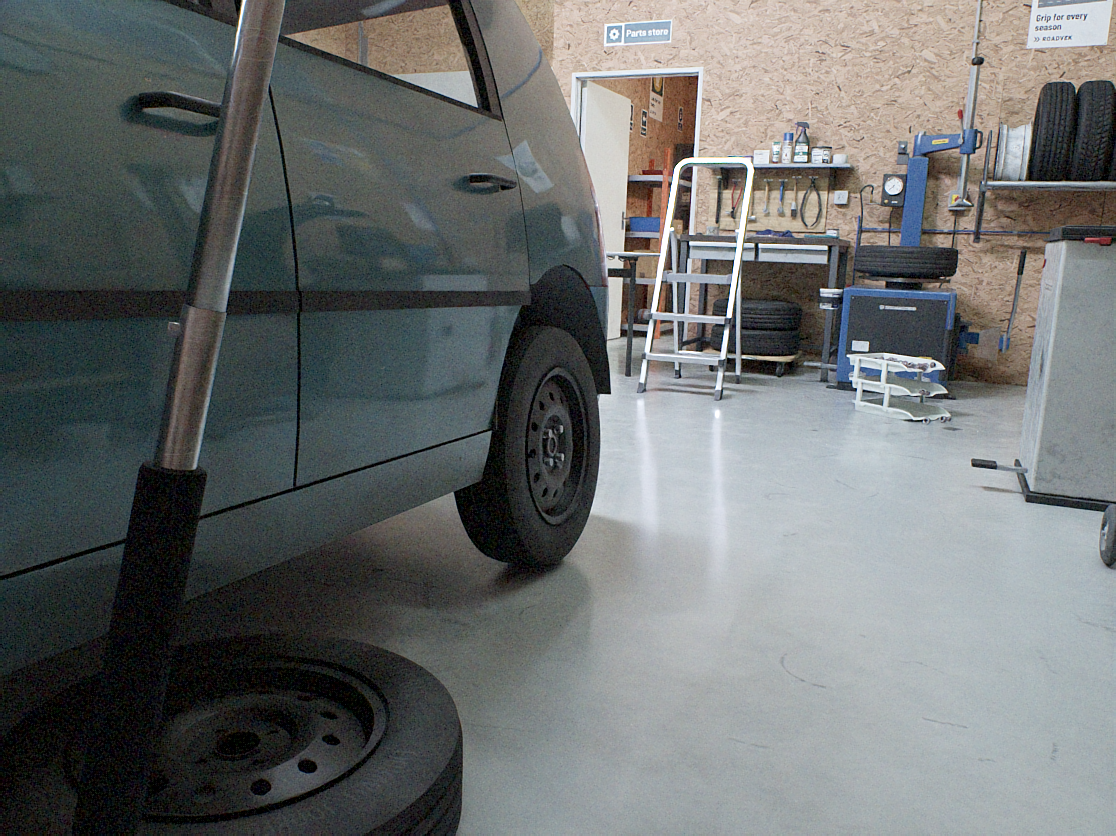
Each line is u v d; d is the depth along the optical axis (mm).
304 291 1256
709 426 4052
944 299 4959
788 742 1460
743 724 1511
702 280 4948
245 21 630
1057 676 1726
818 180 5992
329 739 1310
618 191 7446
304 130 1283
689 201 9318
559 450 2260
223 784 1060
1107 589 2196
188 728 1185
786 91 6001
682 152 9531
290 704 1239
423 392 1582
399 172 1498
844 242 5670
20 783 1014
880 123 5803
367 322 1406
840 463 3423
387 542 2355
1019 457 3403
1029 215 5548
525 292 1920
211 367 662
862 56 5785
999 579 2239
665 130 8906
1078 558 2419
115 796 675
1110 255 2770
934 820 1271
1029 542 2542
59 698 1203
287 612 1896
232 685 1327
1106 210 5384
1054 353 2872
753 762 1400
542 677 1651
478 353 1755
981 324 5748
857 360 4564
